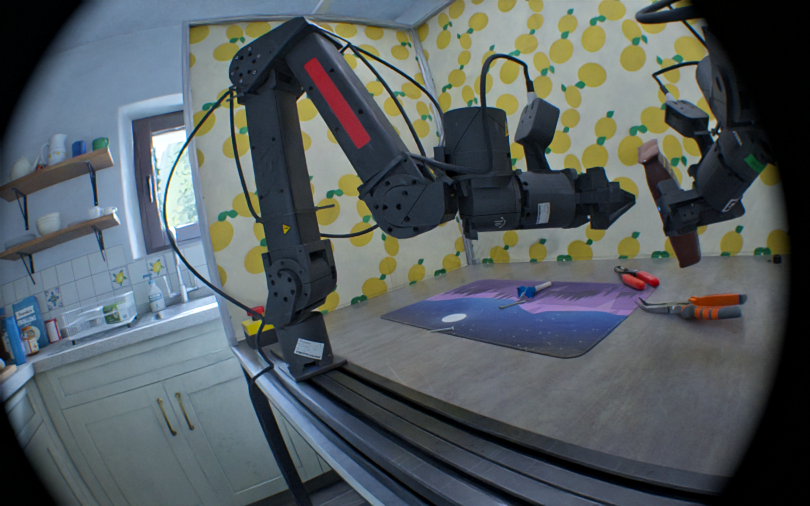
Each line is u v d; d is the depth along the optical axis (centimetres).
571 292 63.1
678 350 30.0
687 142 54.4
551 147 86.7
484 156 30.3
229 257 83.4
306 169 42.1
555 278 76.8
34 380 72.2
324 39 35.6
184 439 104.4
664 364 28.9
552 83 79.5
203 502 104.6
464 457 21.1
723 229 51.7
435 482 19.3
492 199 31.2
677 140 56.5
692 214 26.0
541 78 81.6
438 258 116.5
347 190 100.2
